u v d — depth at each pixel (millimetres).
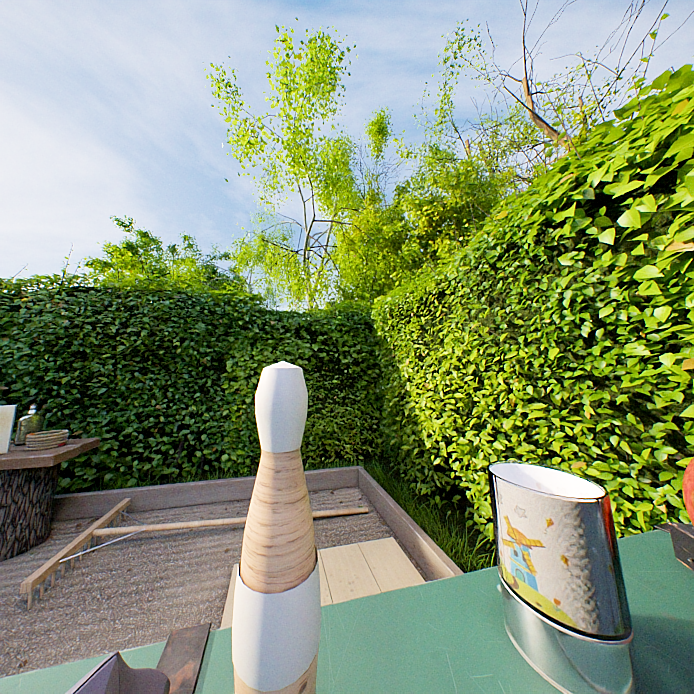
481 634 187
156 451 1787
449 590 226
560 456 847
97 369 1575
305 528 138
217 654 175
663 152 594
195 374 1739
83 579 884
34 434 1136
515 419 890
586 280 736
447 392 1227
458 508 1341
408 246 3956
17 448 1121
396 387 1554
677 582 232
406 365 1423
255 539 131
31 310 1648
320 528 1168
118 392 1629
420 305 1700
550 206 835
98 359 1599
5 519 994
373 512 1300
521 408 868
